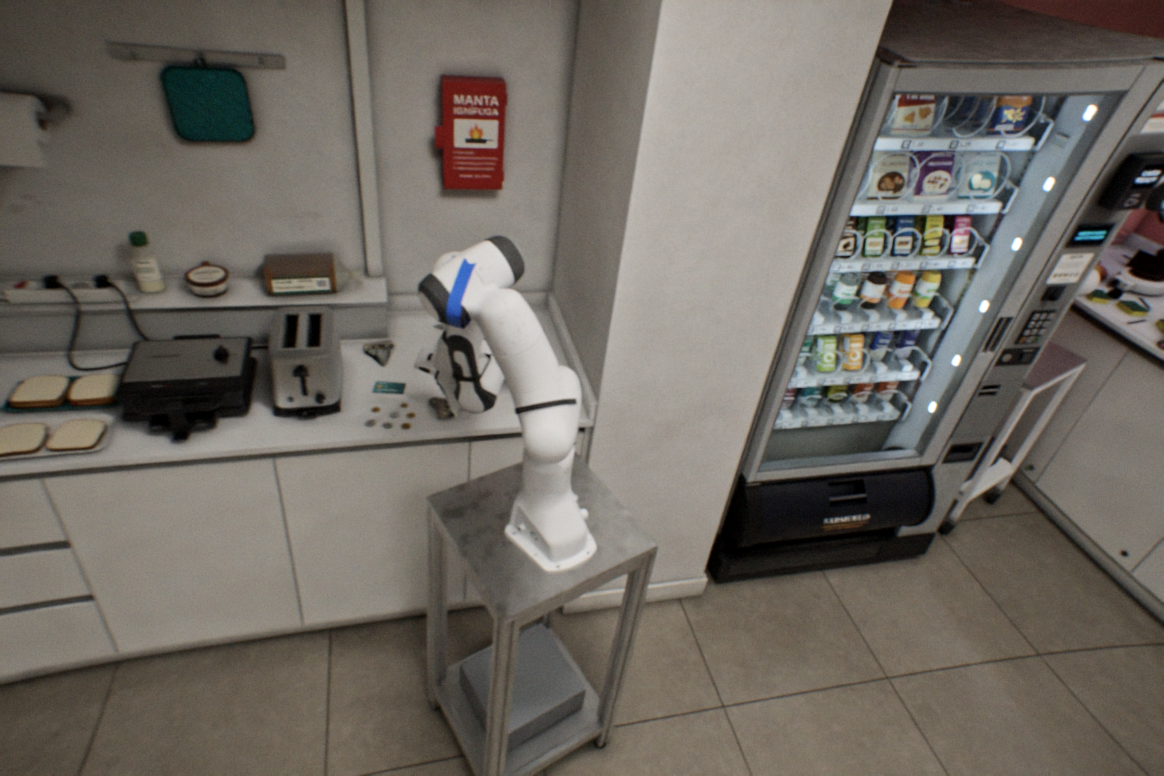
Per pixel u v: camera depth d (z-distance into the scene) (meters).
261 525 2.061
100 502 1.889
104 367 2.053
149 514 1.948
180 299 2.115
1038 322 2.287
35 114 1.804
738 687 2.444
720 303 1.932
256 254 2.223
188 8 1.823
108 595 2.086
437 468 2.087
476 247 1.426
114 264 2.148
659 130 1.605
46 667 2.260
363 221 2.235
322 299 2.192
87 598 2.132
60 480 1.823
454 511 1.738
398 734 2.212
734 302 1.941
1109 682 2.635
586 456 2.199
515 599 1.561
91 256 2.121
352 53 1.934
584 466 1.904
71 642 2.160
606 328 1.928
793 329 2.121
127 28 1.823
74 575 2.014
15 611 2.091
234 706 2.235
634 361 1.984
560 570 1.625
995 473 3.110
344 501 2.080
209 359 1.964
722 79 1.570
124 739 2.145
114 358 2.096
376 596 2.357
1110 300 3.015
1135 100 1.886
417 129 2.110
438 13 1.947
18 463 1.761
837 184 1.892
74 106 1.896
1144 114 1.917
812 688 2.471
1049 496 3.198
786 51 1.567
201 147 2.012
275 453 1.978
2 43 1.803
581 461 1.918
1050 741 2.432
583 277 2.119
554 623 2.562
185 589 2.141
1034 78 1.778
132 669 2.301
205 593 2.170
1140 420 2.822
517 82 2.096
